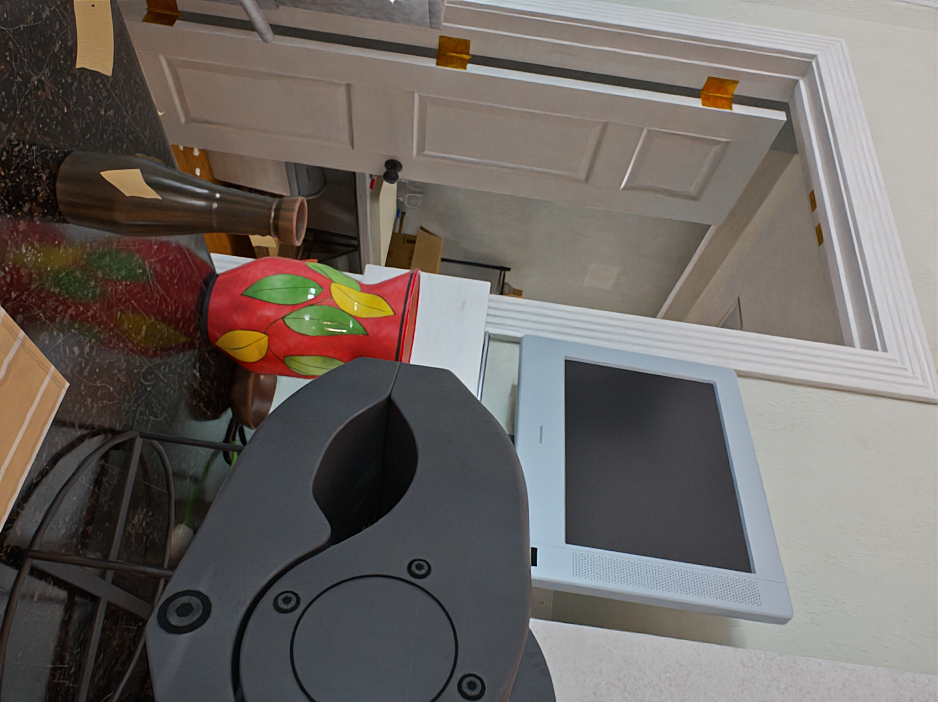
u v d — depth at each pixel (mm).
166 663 103
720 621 1056
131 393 649
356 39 2184
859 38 1880
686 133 1983
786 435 1231
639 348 1283
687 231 4038
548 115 1996
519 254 4403
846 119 1675
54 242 493
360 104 2034
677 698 839
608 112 1952
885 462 1220
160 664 103
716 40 1796
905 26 1927
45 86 458
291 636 109
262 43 1894
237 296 778
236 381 900
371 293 804
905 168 1624
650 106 1918
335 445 156
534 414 1047
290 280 785
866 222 1500
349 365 190
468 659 110
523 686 121
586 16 1795
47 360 505
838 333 1495
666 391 1124
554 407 1062
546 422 1039
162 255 671
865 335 1395
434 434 159
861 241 1468
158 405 714
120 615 696
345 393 173
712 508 978
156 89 2078
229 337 787
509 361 1262
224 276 807
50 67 460
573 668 846
